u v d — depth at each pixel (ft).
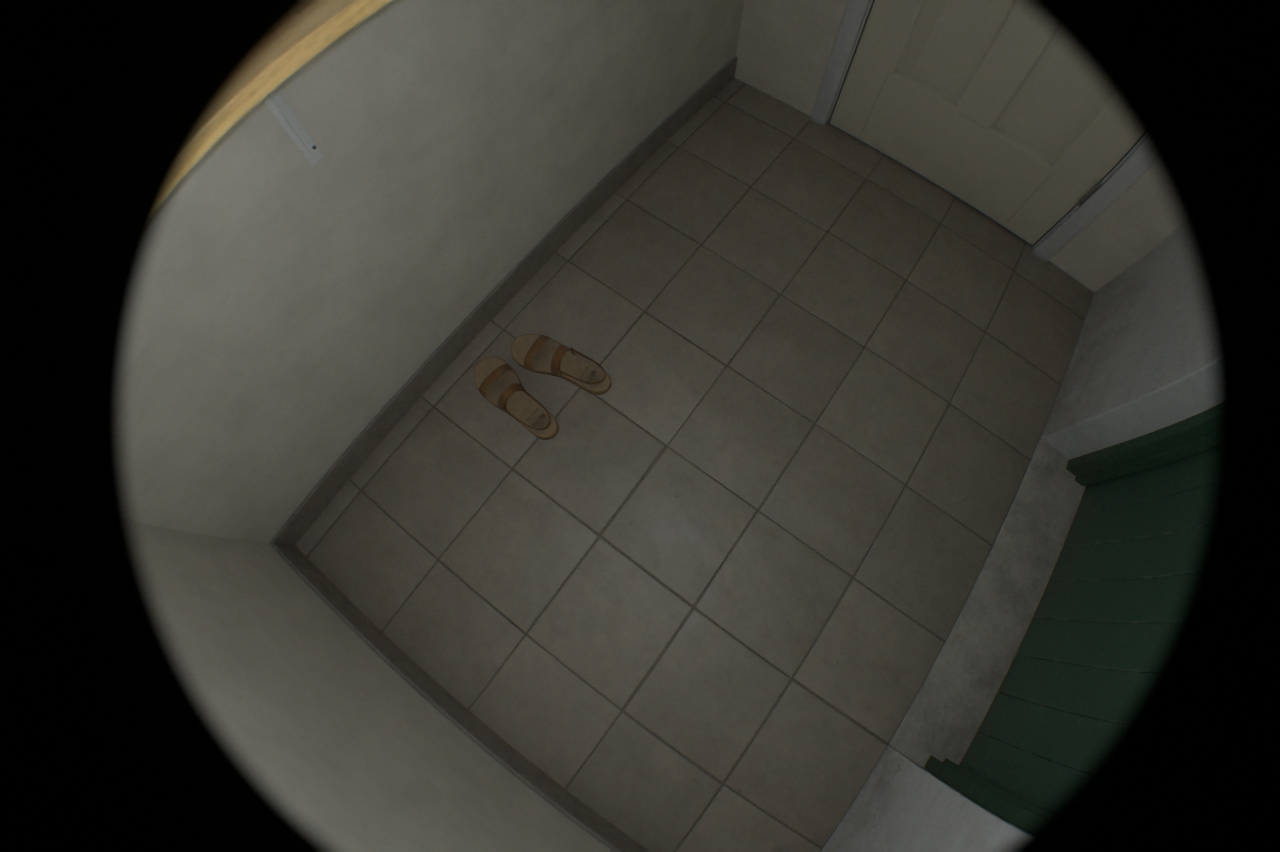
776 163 4.487
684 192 4.344
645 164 4.433
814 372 3.841
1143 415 2.852
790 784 2.957
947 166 4.233
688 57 3.957
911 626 3.280
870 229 4.287
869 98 4.170
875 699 3.129
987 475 3.625
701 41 3.955
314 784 1.600
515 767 2.766
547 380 3.757
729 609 3.292
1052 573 3.363
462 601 3.252
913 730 3.064
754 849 2.825
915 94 3.875
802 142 4.589
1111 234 3.655
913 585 3.366
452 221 2.931
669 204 4.298
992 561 3.423
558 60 2.806
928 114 3.949
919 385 3.836
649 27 3.288
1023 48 3.005
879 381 3.835
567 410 3.688
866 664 3.199
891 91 3.988
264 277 2.068
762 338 3.919
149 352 1.716
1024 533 3.490
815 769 2.988
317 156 1.934
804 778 2.969
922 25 3.386
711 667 3.176
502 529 3.409
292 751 1.673
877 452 3.657
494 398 3.654
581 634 3.216
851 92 4.229
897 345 3.938
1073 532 3.411
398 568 3.300
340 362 2.808
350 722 2.135
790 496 3.538
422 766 2.224
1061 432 3.520
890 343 3.941
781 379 3.815
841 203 4.366
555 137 3.248
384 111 2.094
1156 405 2.718
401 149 2.308
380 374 3.184
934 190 4.469
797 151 4.544
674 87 4.088
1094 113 3.033
